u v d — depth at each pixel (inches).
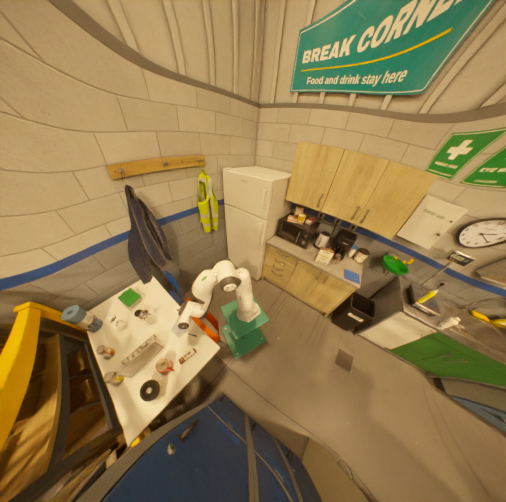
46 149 20.32
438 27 25.18
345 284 56.67
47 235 24.77
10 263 22.56
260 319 46.44
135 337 35.82
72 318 27.50
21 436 19.05
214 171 57.53
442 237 41.77
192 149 45.28
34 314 24.88
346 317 65.29
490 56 24.61
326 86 39.25
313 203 56.38
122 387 26.07
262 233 65.18
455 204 35.20
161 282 62.55
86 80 20.31
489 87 25.47
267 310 77.65
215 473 9.25
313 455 31.08
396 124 34.81
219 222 76.18
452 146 29.99
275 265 77.84
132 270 48.37
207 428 14.59
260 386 50.44
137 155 33.47
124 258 44.07
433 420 41.16
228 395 46.95
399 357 59.58
